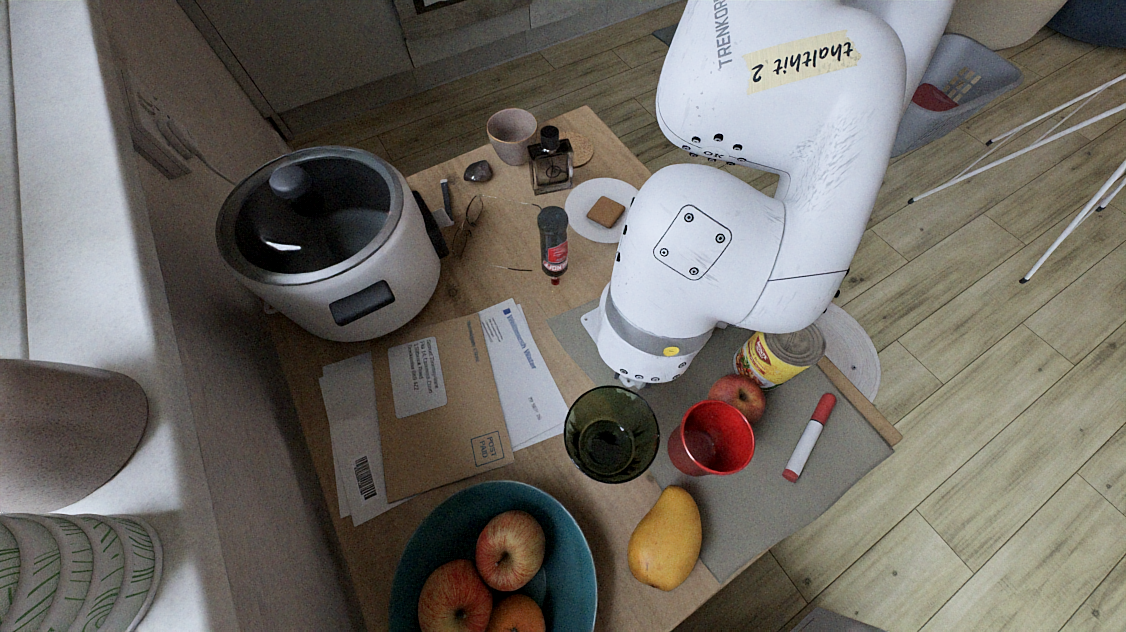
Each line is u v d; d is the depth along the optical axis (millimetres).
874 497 1206
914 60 280
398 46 1725
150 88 751
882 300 1505
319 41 1568
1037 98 2028
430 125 1883
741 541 492
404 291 541
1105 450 1277
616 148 791
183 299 506
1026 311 1493
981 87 1795
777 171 240
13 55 443
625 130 1889
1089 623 1080
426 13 1649
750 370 551
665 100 228
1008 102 2012
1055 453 1271
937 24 273
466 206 721
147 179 575
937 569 1128
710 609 1078
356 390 568
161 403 280
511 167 764
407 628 426
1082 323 1474
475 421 549
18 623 176
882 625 1070
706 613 1074
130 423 262
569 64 2100
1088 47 2222
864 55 190
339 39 1597
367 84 1835
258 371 585
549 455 536
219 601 239
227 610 241
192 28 1313
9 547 180
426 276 576
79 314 308
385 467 522
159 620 227
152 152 596
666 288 224
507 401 564
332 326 527
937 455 1262
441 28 1720
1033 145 1329
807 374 587
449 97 1972
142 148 587
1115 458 1267
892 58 194
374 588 469
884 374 1377
